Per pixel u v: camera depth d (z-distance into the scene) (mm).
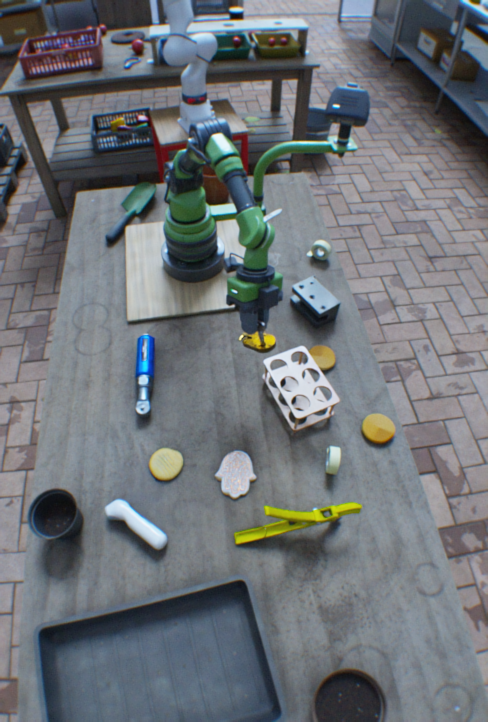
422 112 3424
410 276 2299
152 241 1269
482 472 1669
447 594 735
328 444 909
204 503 840
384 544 791
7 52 4507
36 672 666
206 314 1119
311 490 853
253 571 768
